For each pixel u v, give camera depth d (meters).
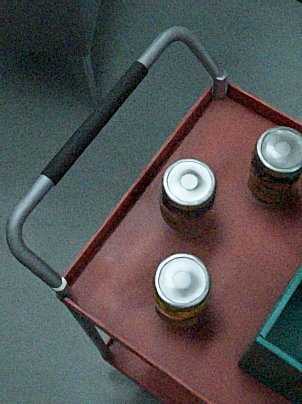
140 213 0.958
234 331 0.886
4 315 1.713
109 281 0.918
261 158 0.850
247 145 0.997
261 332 0.677
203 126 1.012
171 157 0.993
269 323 0.680
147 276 0.920
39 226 1.809
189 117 0.985
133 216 0.956
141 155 1.887
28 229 1.806
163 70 2.000
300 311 0.886
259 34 2.043
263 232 0.941
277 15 2.070
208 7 2.090
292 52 2.013
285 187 0.893
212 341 0.881
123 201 0.930
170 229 0.925
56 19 1.521
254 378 0.860
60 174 0.837
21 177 1.870
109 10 2.097
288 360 0.664
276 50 2.018
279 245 0.932
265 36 2.040
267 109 0.990
